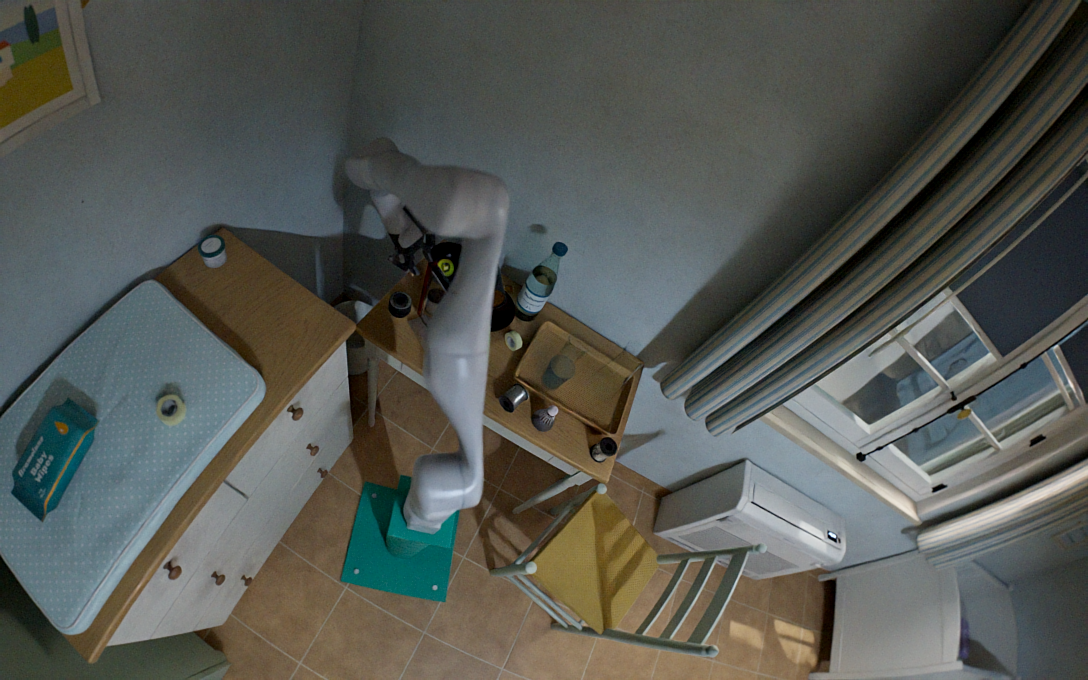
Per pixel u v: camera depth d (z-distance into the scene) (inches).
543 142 38.69
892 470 51.12
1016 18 13.49
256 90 29.39
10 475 13.32
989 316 30.45
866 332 29.46
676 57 28.75
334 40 34.18
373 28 35.69
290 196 43.46
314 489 50.14
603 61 31.25
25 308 16.23
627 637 37.97
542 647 52.04
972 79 15.70
